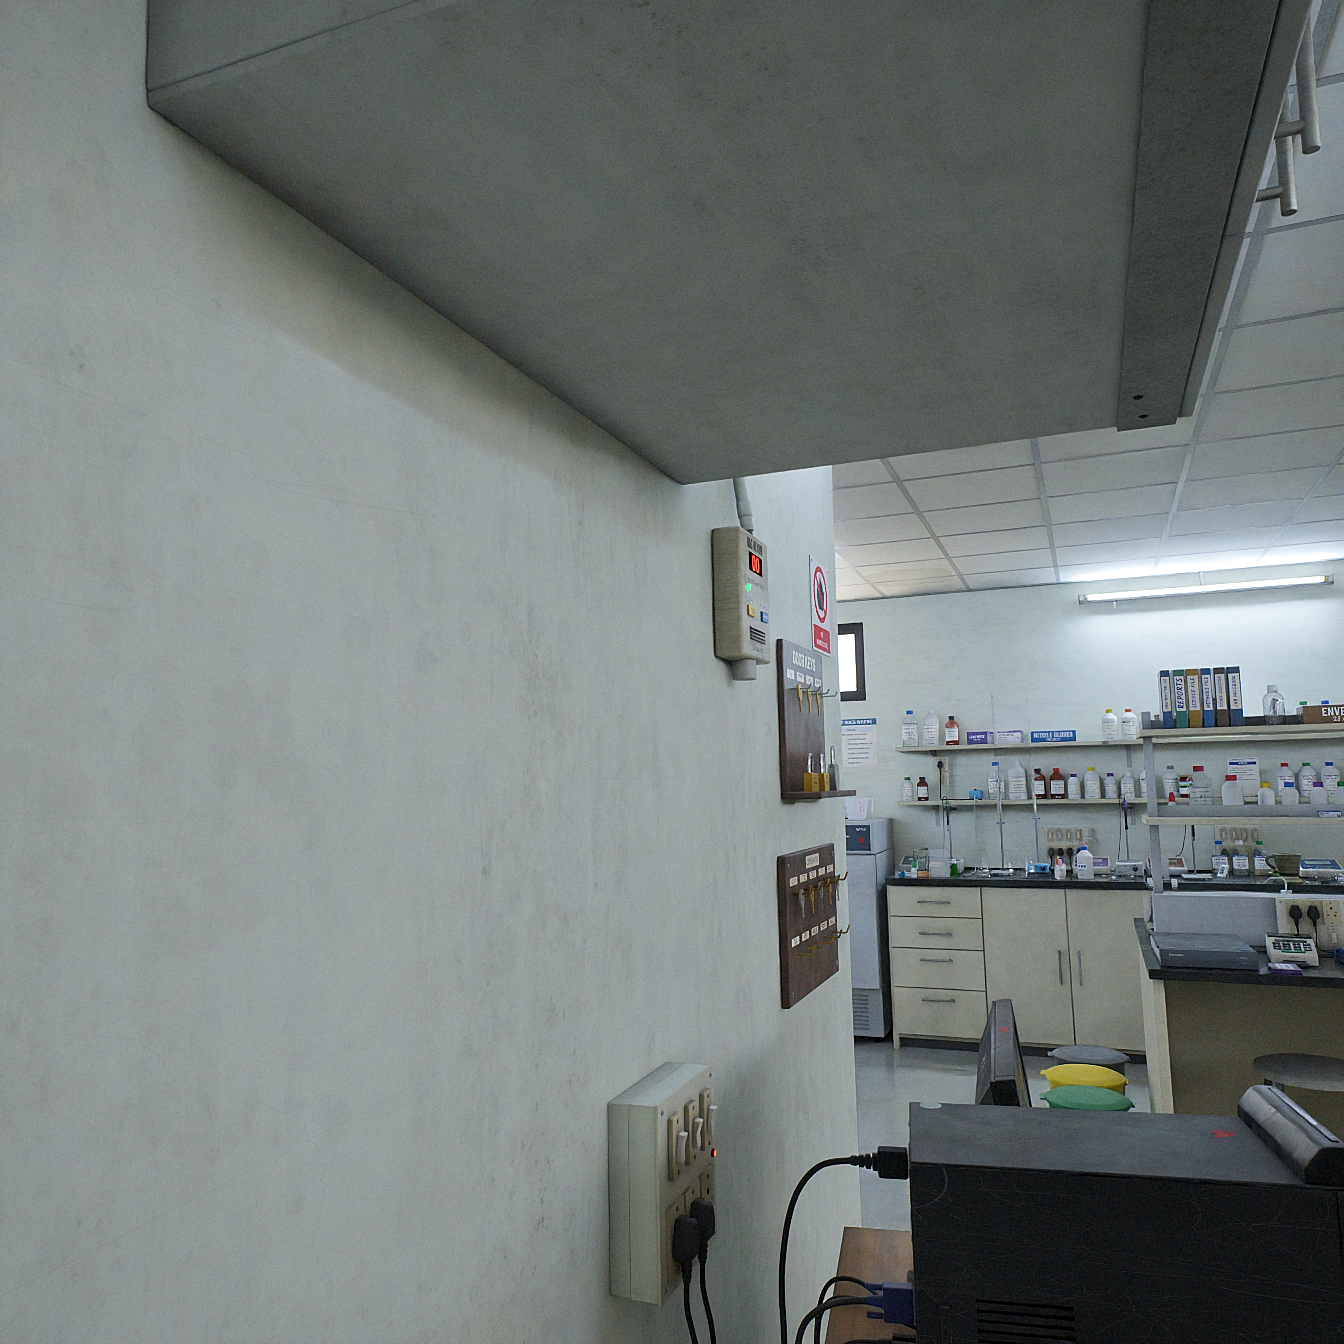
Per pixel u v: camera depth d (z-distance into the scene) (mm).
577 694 1152
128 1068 599
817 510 2281
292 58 612
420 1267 837
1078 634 6061
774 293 914
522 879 1018
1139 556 5406
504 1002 975
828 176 740
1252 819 3408
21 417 562
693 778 1472
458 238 812
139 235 641
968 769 6217
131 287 633
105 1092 585
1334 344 2778
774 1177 1710
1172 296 925
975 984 5449
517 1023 994
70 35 606
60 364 586
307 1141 728
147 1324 602
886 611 6485
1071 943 5298
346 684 793
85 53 614
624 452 1313
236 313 711
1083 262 872
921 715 6347
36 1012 550
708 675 1557
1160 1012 3090
